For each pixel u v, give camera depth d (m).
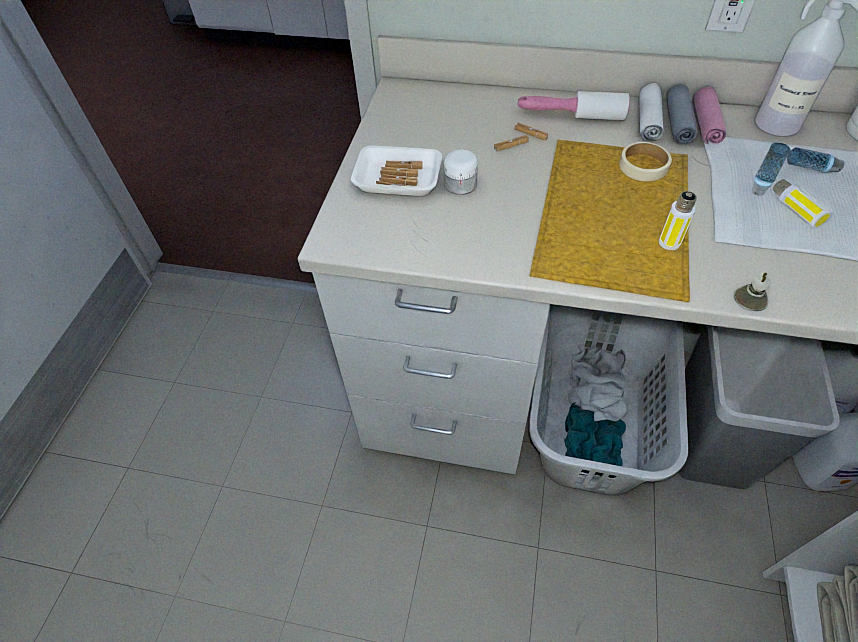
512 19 1.205
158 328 2.077
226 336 2.045
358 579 1.543
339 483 1.705
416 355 1.221
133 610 1.517
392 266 0.989
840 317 0.892
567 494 1.661
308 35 3.094
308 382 1.918
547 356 1.705
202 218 2.419
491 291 0.972
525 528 1.608
